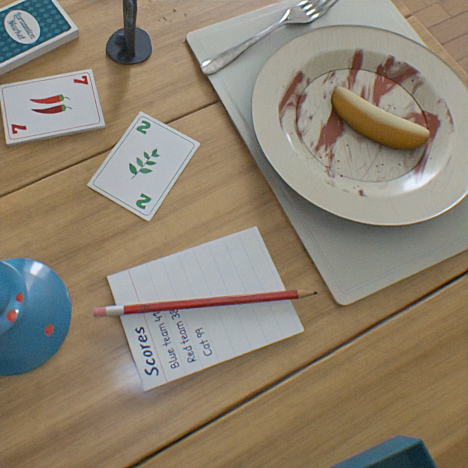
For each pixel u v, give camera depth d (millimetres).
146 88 549
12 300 366
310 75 542
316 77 544
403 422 425
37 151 516
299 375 438
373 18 586
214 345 441
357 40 551
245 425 421
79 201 496
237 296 452
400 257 475
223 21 580
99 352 441
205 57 559
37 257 473
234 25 578
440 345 450
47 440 414
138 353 437
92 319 452
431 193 482
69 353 441
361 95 536
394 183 495
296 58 540
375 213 471
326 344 448
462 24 1516
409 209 474
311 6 589
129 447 413
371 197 480
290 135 508
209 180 508
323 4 587
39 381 431
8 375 429
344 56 548
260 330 447
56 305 446
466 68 1454
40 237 481
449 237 484
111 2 594
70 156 515
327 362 442
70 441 414
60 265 471
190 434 423
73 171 508
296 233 484
